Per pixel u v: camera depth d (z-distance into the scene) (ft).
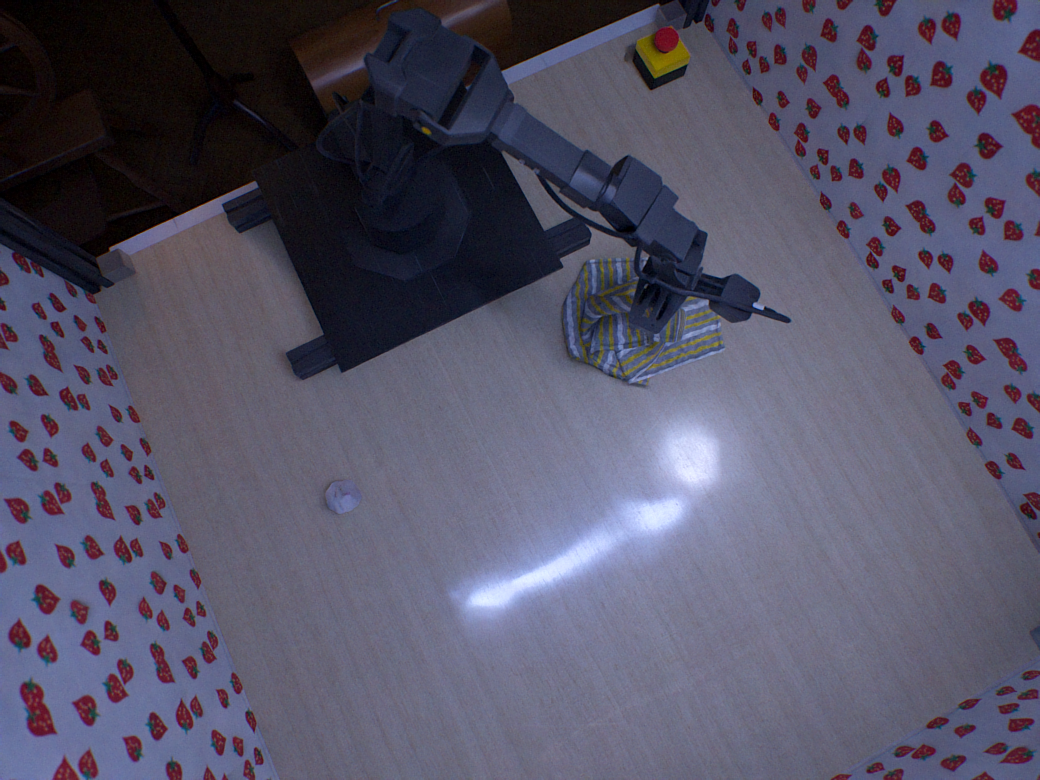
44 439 2.627
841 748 3.127
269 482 3.410
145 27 6.831
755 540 3.327
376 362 3.532
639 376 3.395
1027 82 2.284
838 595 3.269
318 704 3.191
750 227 3.666
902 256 3.277
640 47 3.714
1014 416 3.051
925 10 2.529
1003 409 3.097
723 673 3.202
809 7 3.088
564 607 3.272
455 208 3.509
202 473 3.422
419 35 2.118
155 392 3.511
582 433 3.445
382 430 3.458
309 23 6.814
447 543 3.340
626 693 3.189
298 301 3.605
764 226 3.667
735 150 3.762
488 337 3.553
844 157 3.342
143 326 3.586
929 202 2.957
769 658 3.213
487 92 2.186
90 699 2.206
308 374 3.471
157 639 2.733
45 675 2.068
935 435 3.424
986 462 3.370
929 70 2.639
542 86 3.856
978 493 3.361
